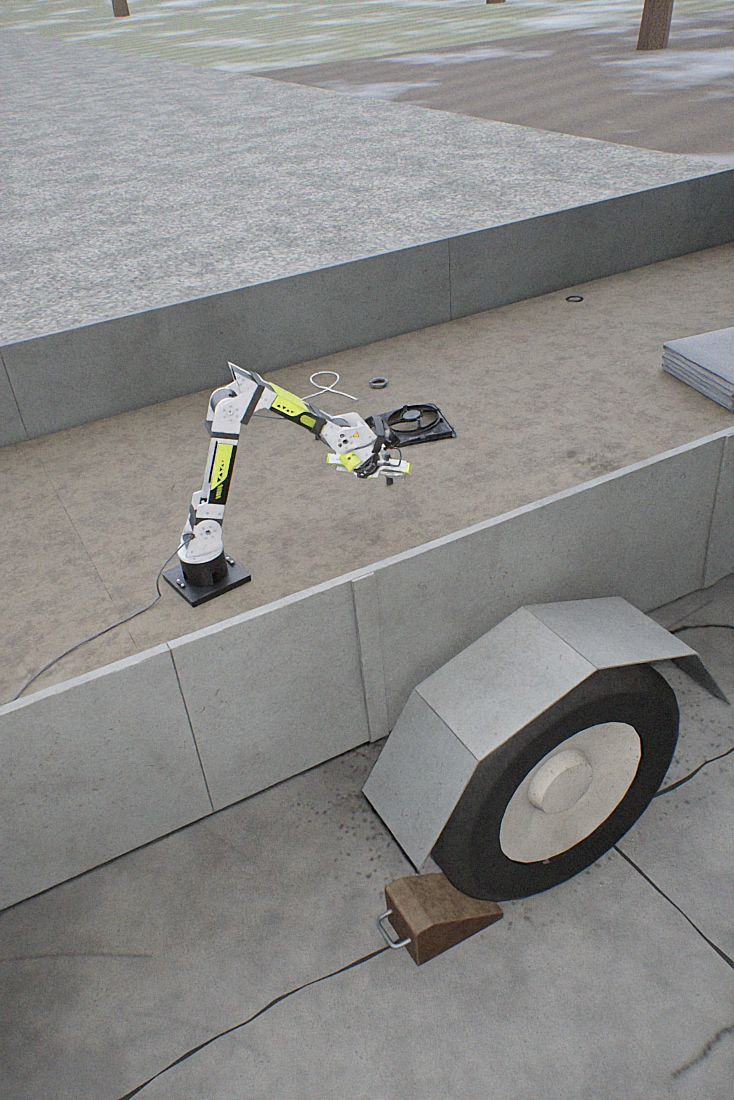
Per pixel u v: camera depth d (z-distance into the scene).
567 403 2.476
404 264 2.878
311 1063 1.577
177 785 1.430
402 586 1.463
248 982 1.710
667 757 1.756
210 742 1.421
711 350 2.487
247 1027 1.639
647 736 1.691
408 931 1.682
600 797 1.777
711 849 1.869
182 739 1.389
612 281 3.265
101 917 1.851
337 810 2.030
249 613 1.352
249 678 1.397
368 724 1.574
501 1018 1.616
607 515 1.630
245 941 1.781
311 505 2.136
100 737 1.311
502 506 2.065
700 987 1.633
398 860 1.908
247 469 2.309
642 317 2.954
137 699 1.310
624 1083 1.510
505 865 1.662
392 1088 1.532
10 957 1.793
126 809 1.401
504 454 2.267
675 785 2.013
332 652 1.457
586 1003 1.626
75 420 2.598
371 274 2.838
